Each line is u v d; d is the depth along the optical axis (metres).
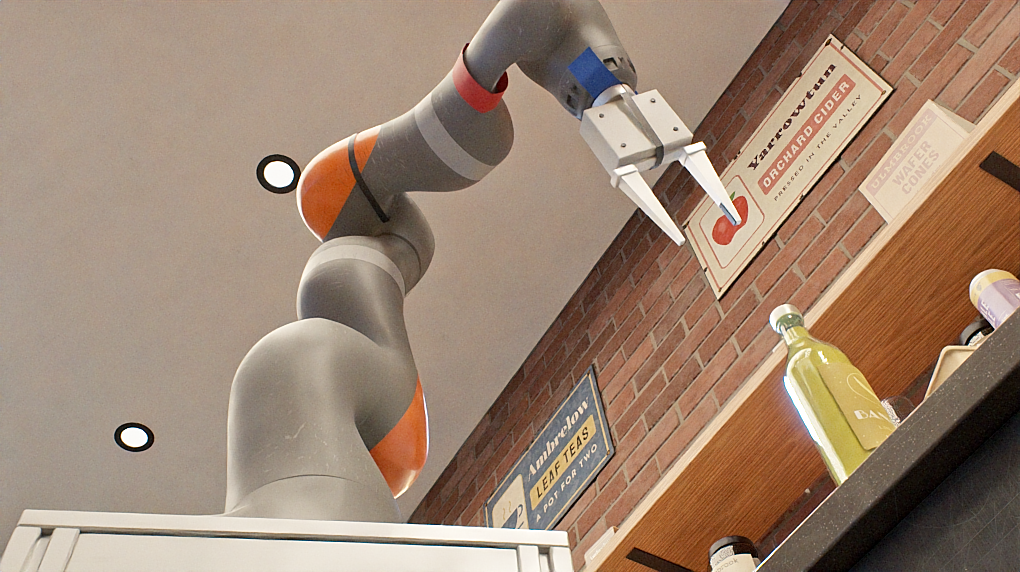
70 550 0.666
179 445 3.407
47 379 3.220
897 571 0.770
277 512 0.859
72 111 2.767
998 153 1.532
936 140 1.669
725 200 1.146
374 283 1.235
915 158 1.699
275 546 0.695
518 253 3.124
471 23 2.728
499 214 3.045
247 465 0.943
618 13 2.749
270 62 2.739
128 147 2.834
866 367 1.731
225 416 3.360
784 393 1.747
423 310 3.206
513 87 2.834
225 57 2.722
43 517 0.685
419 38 2.738
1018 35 1.926
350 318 1.211
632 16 2.757
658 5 2.748
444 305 3.203
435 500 3.529
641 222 3.018
